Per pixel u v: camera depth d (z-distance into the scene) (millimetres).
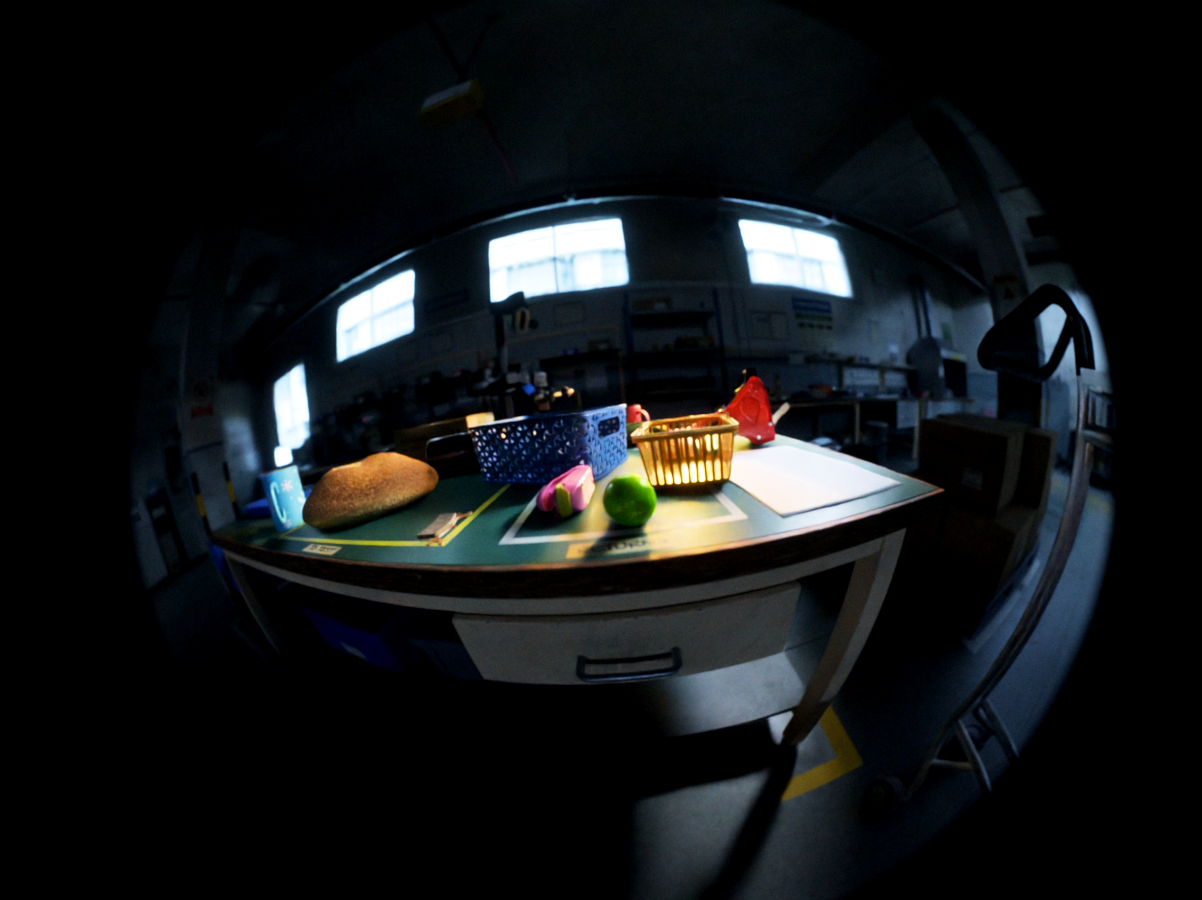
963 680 298
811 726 398
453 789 355
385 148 842
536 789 410
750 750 471
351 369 2673
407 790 296
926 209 1314
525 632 283
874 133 612
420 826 197
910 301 2523
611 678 257
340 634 549
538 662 296
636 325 2678
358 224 1582
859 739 365
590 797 397
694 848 228
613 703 555
